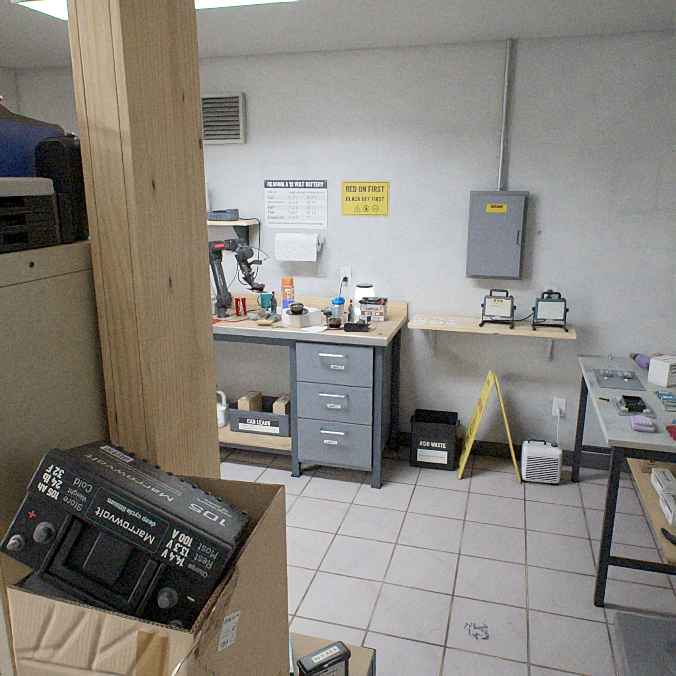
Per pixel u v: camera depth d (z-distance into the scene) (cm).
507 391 371.5
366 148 359.6
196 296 124.6
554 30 304.0
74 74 99.2
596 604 248.9
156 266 109.0
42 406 100.3
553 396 364.5
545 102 327.4
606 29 301.9
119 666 79.9
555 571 271.7
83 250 107.3
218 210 382.6
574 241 340.2
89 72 98.4
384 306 352.7
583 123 324.7
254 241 393.8
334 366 332.1
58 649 82.8
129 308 107.3
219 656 84.0
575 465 349.0
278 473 362.4
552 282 348.8
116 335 109.4
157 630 77.9
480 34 312.4
